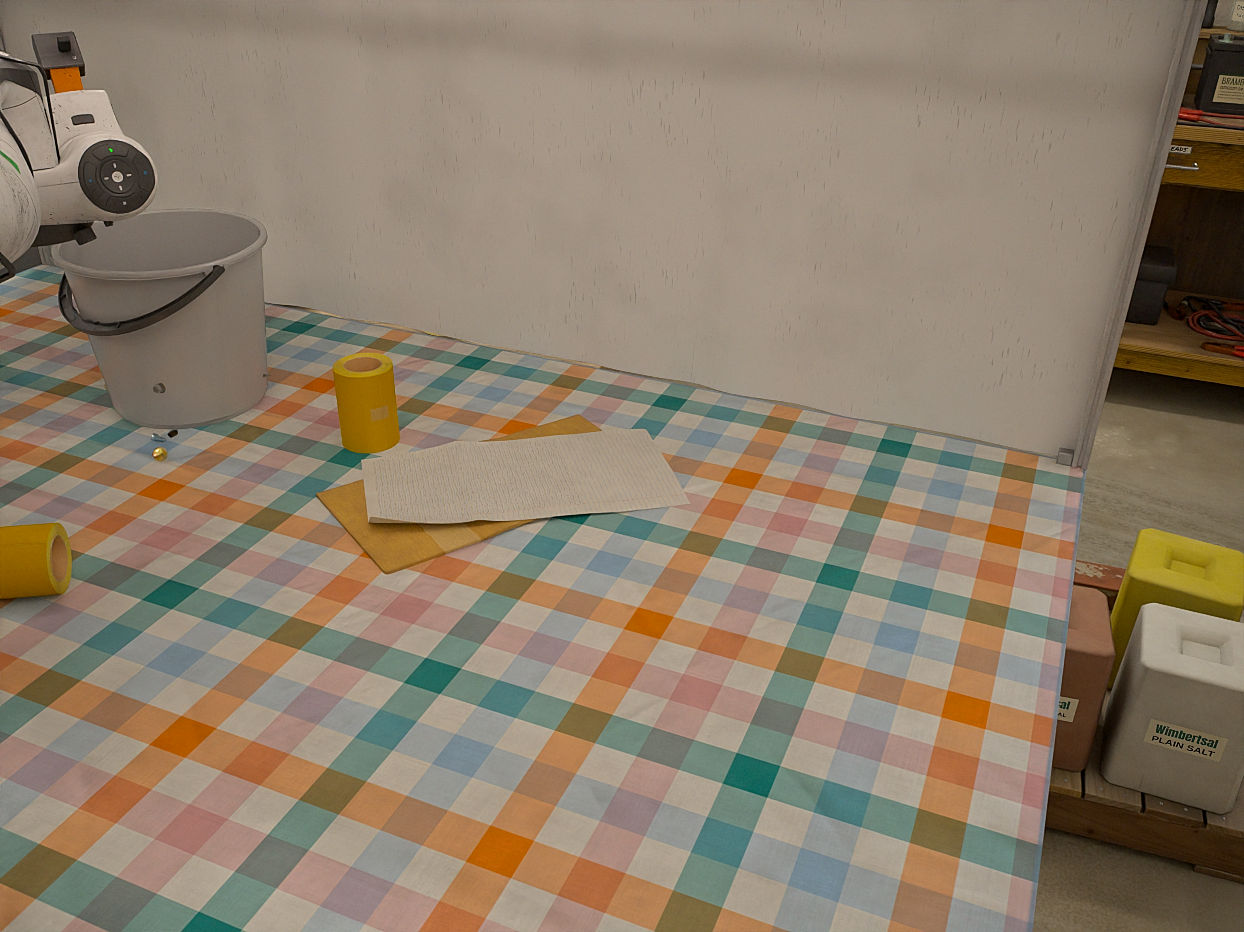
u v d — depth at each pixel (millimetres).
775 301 1606
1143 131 1323
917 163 1439
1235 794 1916
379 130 1742
